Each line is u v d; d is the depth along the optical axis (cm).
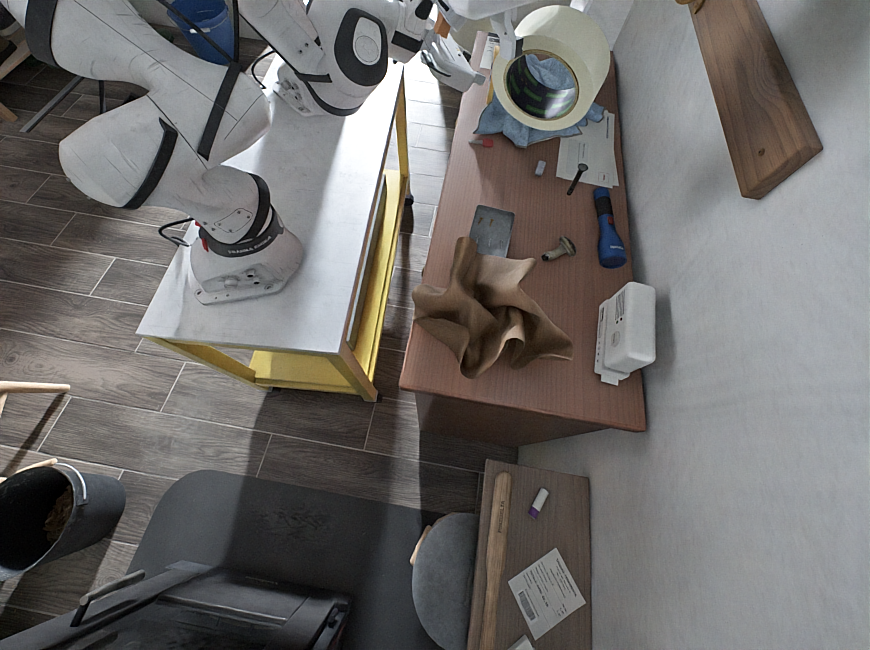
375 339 120.9
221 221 59.0
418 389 52.6
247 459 120.7
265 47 223.8
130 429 123.0
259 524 112.5
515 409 53.2
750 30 42.6
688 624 39.2
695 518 40.7
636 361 47.3
